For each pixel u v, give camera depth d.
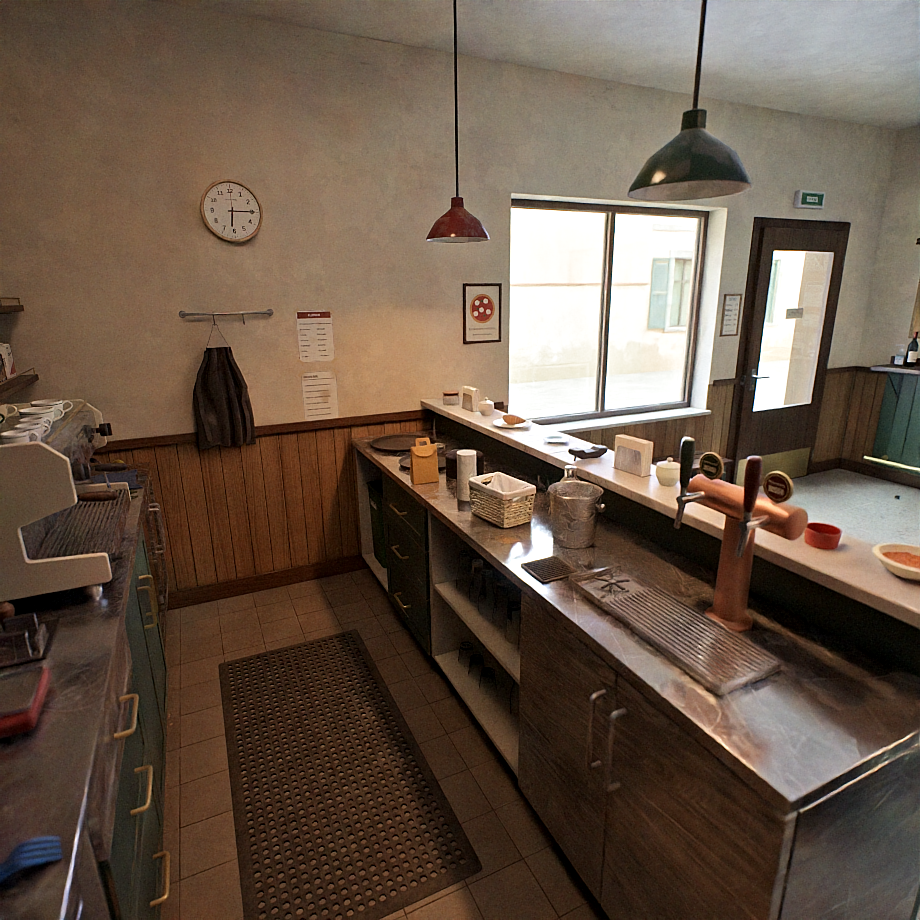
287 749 2.281
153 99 2.721
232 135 2.892
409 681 2.679
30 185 2.607
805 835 1.033
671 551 1.925
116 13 2.589
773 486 1.330
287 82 2.938
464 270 3.591
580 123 3.683
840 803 1.062
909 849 1.263
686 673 1.310
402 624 3.144
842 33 3.064
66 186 2.662
